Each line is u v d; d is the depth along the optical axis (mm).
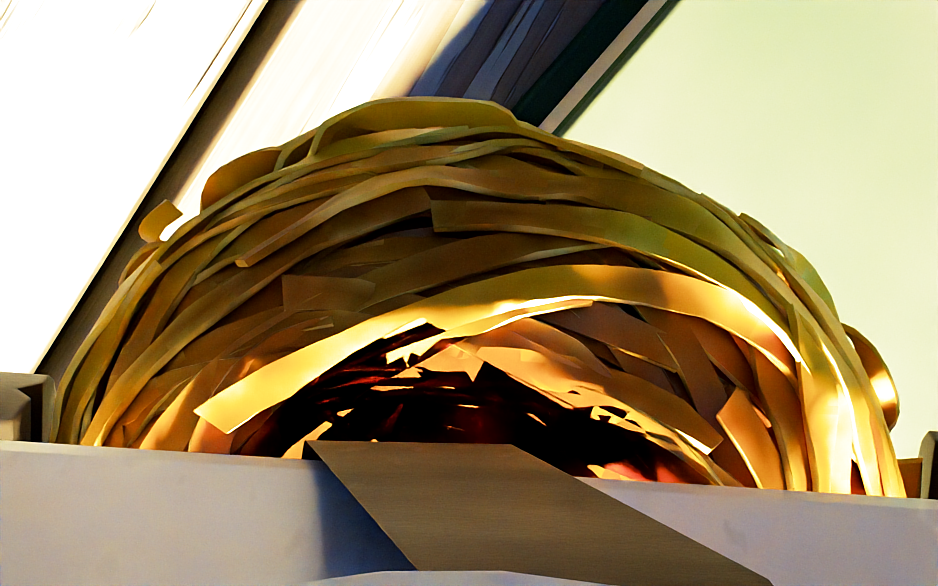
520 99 324
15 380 185
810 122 324
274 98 310
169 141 307
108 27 298
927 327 341
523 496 113
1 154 297
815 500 138
